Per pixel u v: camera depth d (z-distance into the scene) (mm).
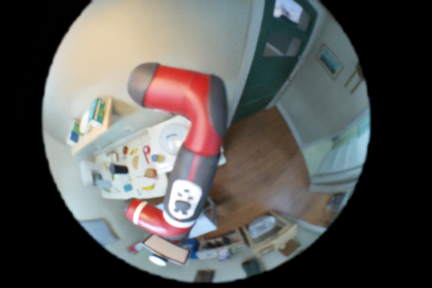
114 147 800
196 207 143
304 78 994
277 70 842
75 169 321
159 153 601
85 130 274
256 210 1120
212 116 137
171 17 241
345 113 364
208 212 1199
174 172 152
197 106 140
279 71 871
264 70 782
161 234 135
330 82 535
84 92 253
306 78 955
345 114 365
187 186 135
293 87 1298
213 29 349
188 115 158
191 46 401
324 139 826
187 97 141
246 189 1325
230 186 1377
